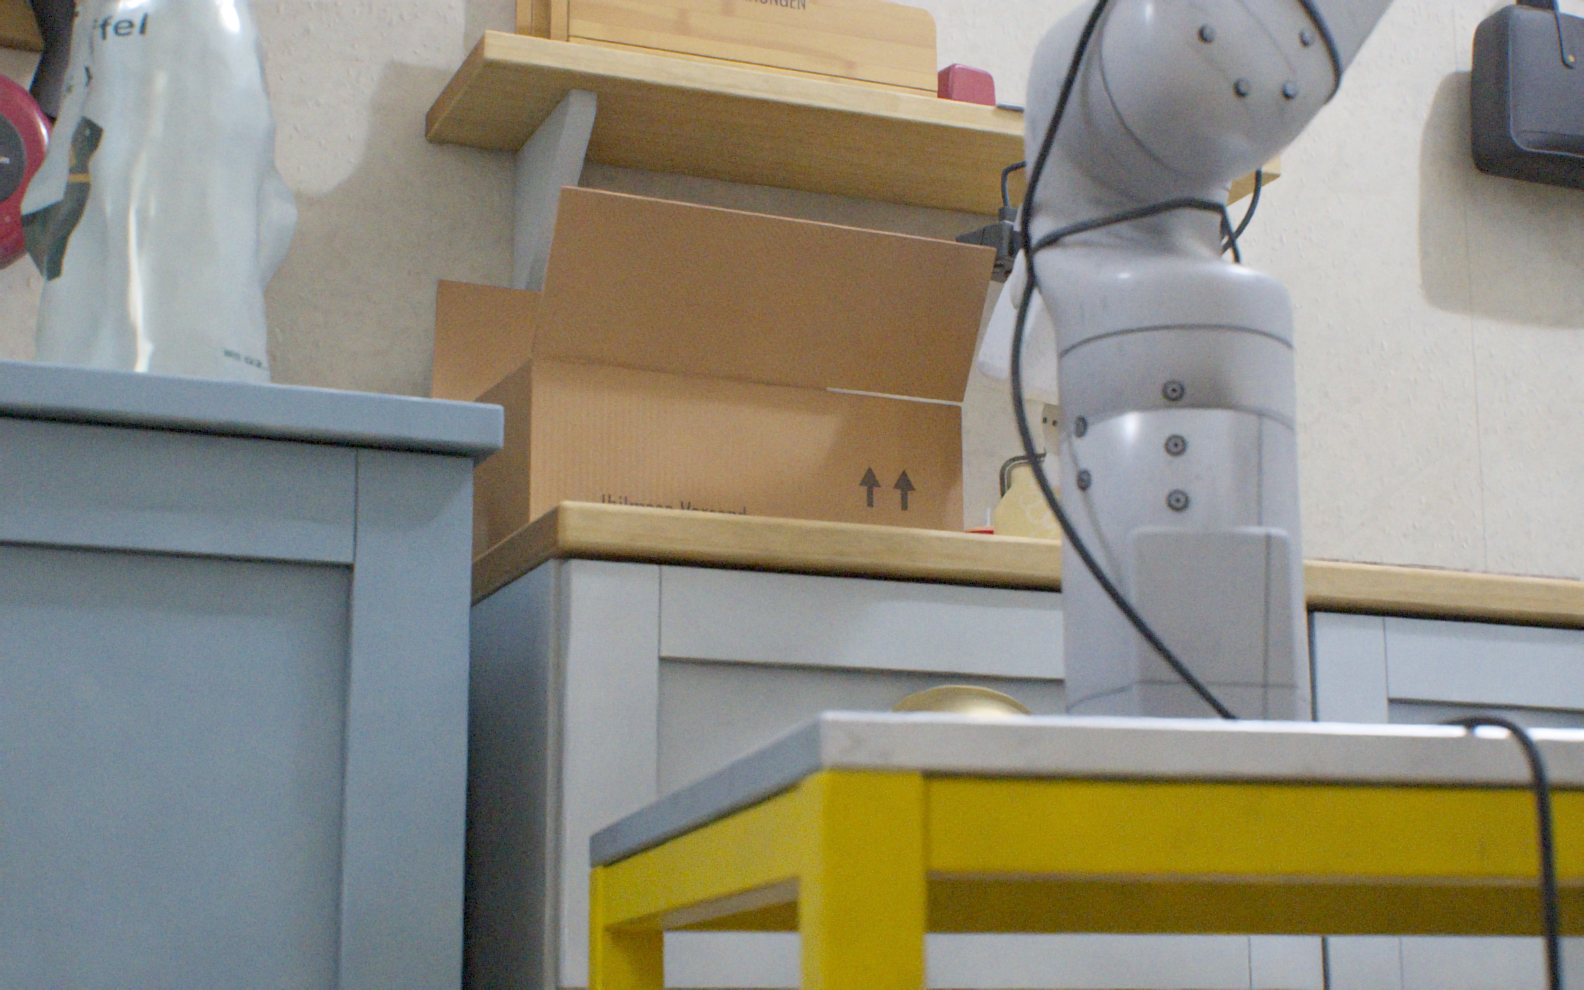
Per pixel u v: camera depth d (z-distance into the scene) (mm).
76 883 1069
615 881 1032
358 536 1136
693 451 1392
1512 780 733
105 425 1109
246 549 1116
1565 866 733
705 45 1547
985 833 693
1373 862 719
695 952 1168
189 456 1114
